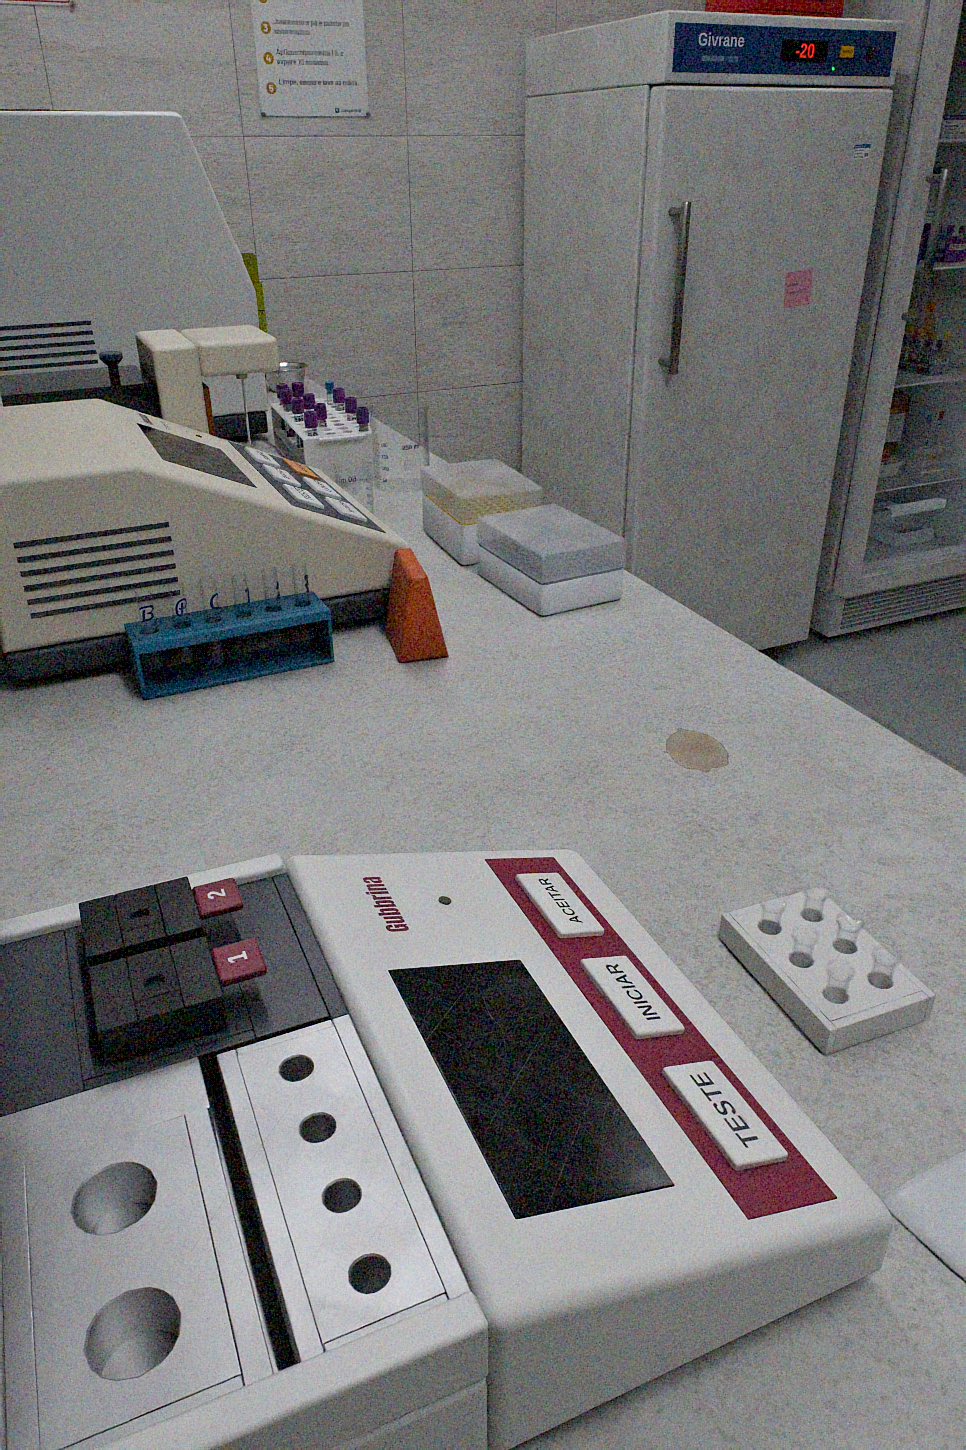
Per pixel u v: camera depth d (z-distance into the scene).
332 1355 0.274
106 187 1.278
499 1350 0.291
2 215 1.247
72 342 1.337
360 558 0.862
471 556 1.029
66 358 1.343
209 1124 0.345
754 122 2.160
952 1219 0.395
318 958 0.416
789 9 2.226
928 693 2.732
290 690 0.797
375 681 0.809
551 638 0.877
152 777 0.687
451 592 0.971
